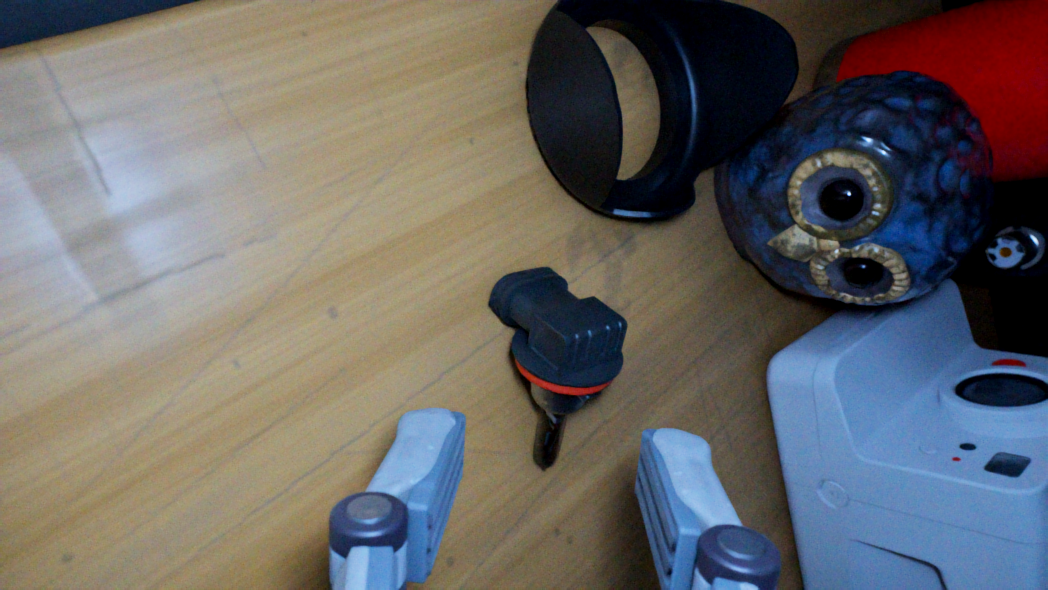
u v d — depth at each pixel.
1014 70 0.221
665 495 0.114
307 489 0.167
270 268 0.160
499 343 0.199
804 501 0.275
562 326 0.172
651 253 0.234
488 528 0.199
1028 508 0.210
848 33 0.302
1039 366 0.276
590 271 0.218
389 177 0.176
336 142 0.168
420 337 0.184
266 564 0.162
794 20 0.278
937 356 0.287
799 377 0.256
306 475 0.167
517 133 0.199
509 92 0.197
